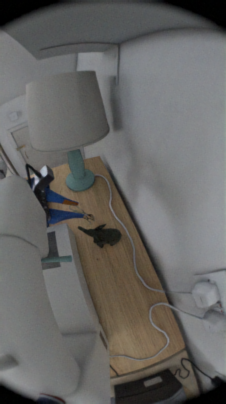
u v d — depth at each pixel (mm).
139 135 238
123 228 394
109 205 433
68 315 184
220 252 117
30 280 86
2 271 67
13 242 89
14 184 121
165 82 106
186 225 185
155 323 228
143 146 241
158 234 292
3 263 72
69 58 379
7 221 95
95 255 345
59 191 469
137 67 127
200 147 115
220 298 100
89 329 168
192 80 69
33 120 189
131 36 61
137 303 268
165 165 197
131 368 125
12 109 659
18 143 992
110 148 454
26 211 126
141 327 224
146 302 269
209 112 79
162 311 248
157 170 225
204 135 102
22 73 341
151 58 89
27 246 106
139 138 243
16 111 700
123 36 64
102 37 70
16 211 109
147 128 202
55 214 279
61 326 165
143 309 257
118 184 500
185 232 191
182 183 171
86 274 314
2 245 80
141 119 206
